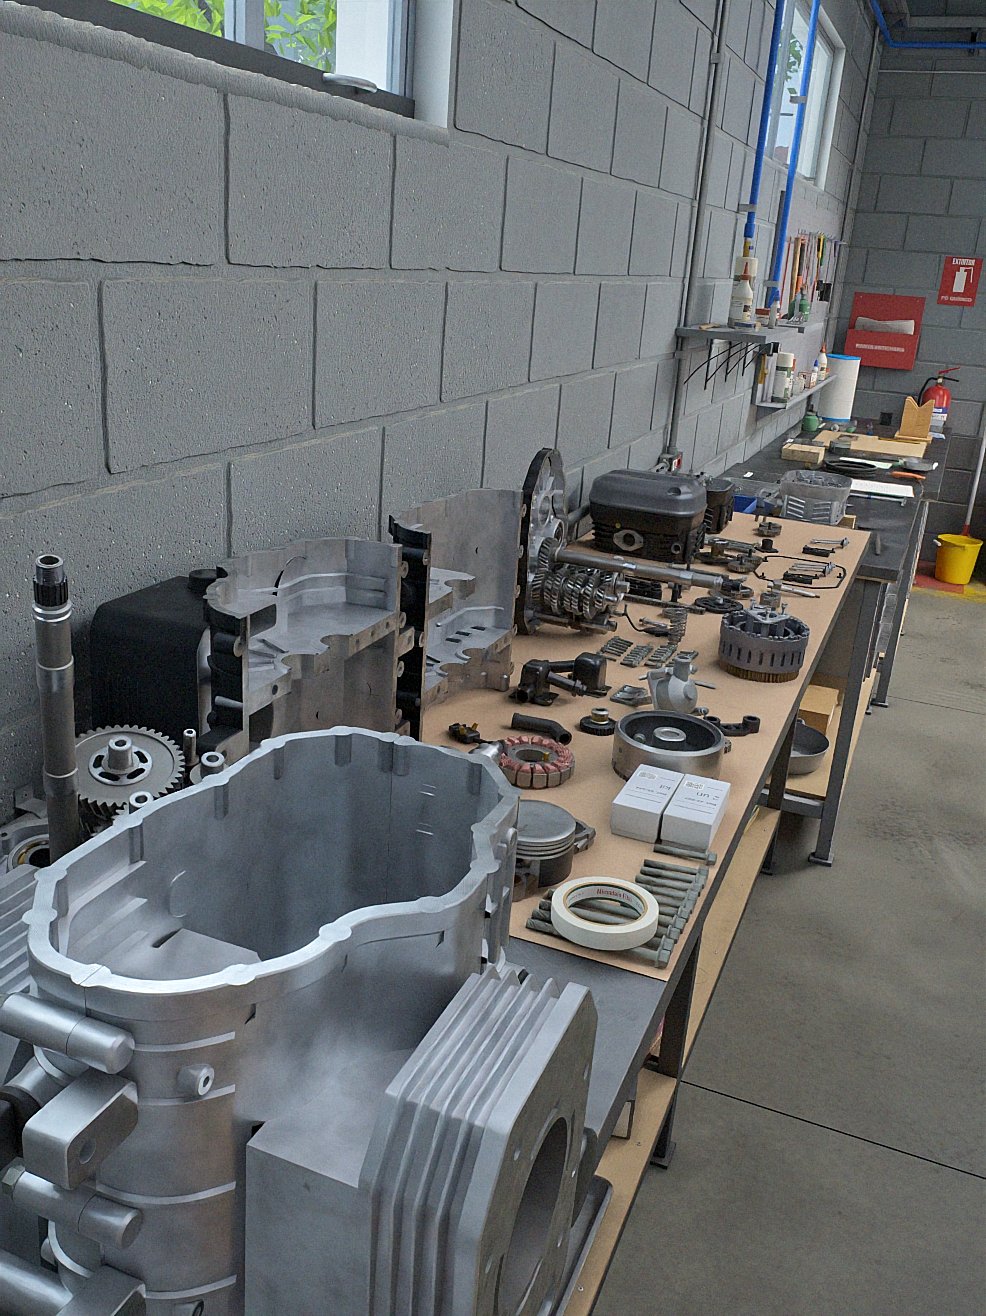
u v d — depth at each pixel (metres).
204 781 0.698
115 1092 0.508
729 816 1.363
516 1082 0.524
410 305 1.662
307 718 1.334
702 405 3.692
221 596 1.088
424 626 1.369
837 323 6.830
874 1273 1.972
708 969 2.444
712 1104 2.341
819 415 6.189
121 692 1.107
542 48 1.932
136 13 1.122
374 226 1.522
